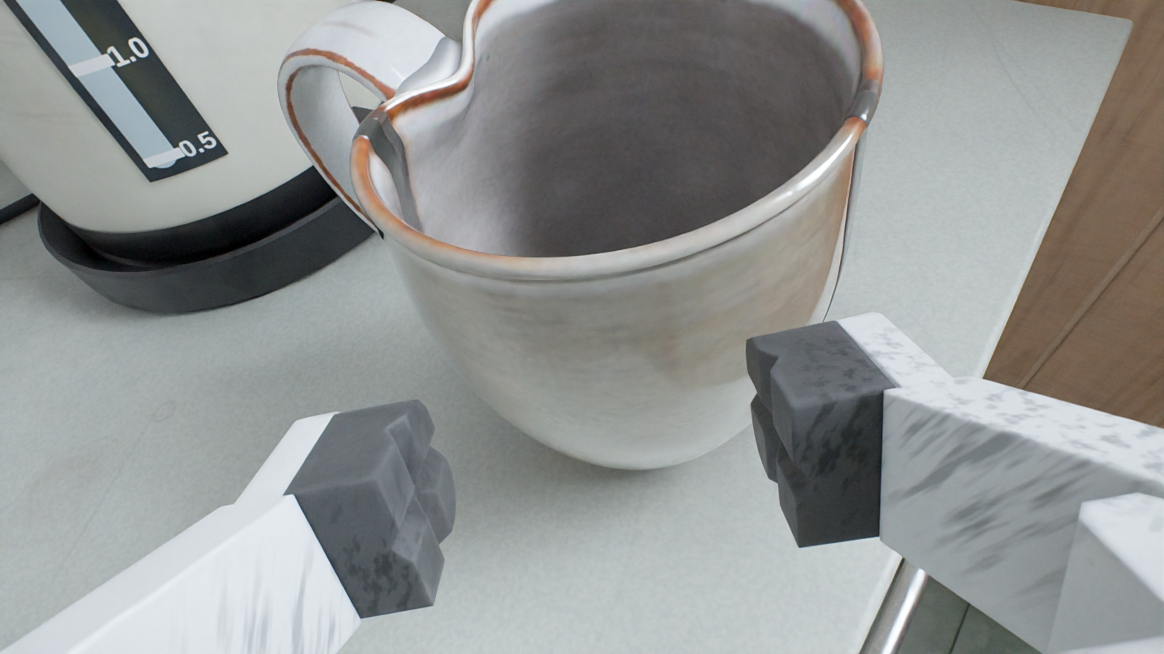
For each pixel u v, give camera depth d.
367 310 0.218
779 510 0.154
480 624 0.149
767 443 0.069
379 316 0.215
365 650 0.150
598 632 0.144
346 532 0.059
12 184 0.313
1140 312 0.461
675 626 0.142
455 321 0.092
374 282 0.226
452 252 0.077
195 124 0.190
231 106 0.193
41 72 0.170
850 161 0.082
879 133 0.231
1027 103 0.228
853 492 0.058
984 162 0.213
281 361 0.210
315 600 0.059
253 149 0.203
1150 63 0.350
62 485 0.194
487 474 0.173
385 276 0.227
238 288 0.224
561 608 0.149
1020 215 0.197
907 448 0.053
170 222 0.210
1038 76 0.236
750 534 0.152
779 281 0.085
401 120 0.105
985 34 0.257
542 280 0.076
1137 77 0.359
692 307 0.081
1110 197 0.416
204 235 0.216
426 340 0.205
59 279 0.258
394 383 0.197
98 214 0.208
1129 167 0.396
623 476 0.166
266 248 0.216
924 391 0.051
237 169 0.204
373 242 0.239
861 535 0.061
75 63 0.169
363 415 0.068
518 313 0.082
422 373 0.198
